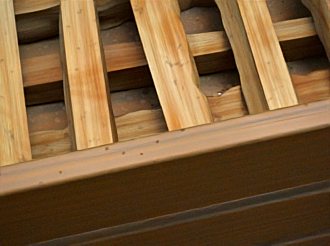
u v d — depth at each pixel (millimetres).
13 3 412
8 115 342
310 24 395
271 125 209
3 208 209
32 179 203
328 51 369
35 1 411
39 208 215
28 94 391
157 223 253
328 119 209
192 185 225
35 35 417
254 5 373
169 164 208
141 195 223
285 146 214
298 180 241
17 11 405
